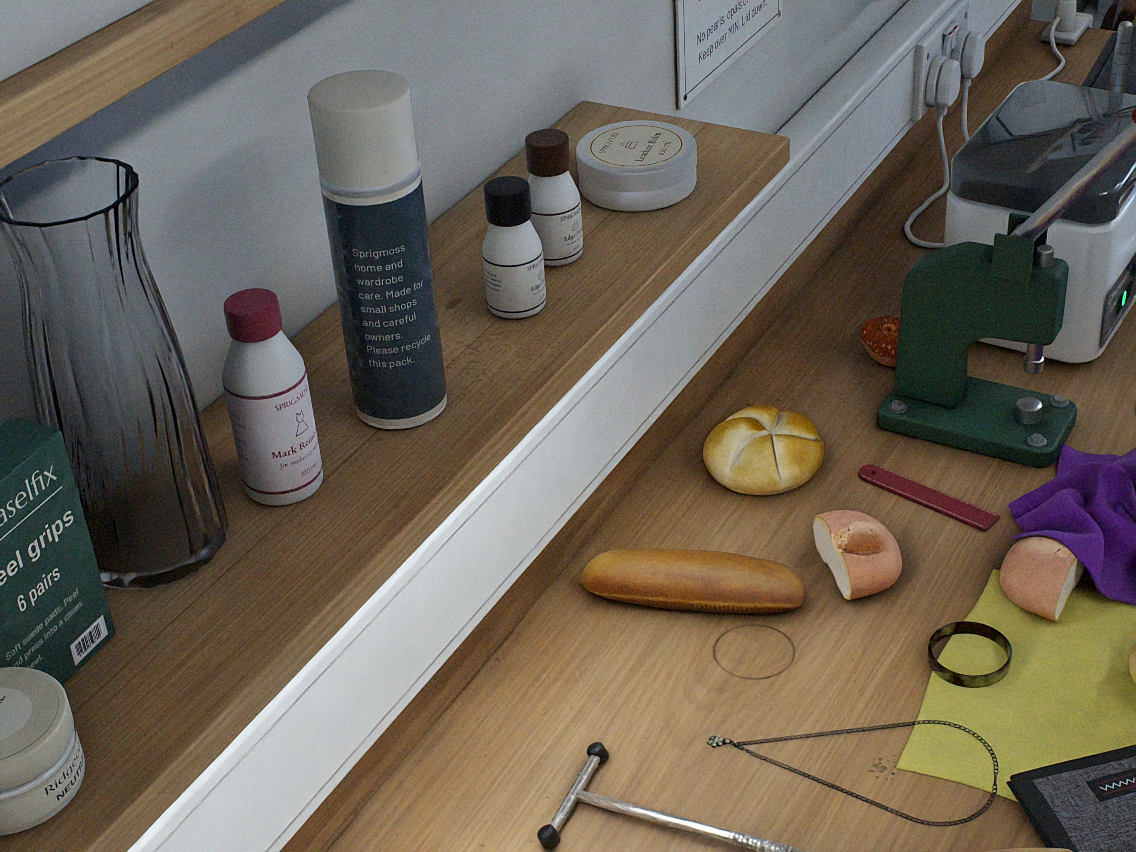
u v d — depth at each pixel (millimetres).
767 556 1456
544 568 1421
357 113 874
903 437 1581
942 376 1563
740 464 1510
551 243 1110
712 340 1559
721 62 1529
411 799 1257
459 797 1256
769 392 1653
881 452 1565
